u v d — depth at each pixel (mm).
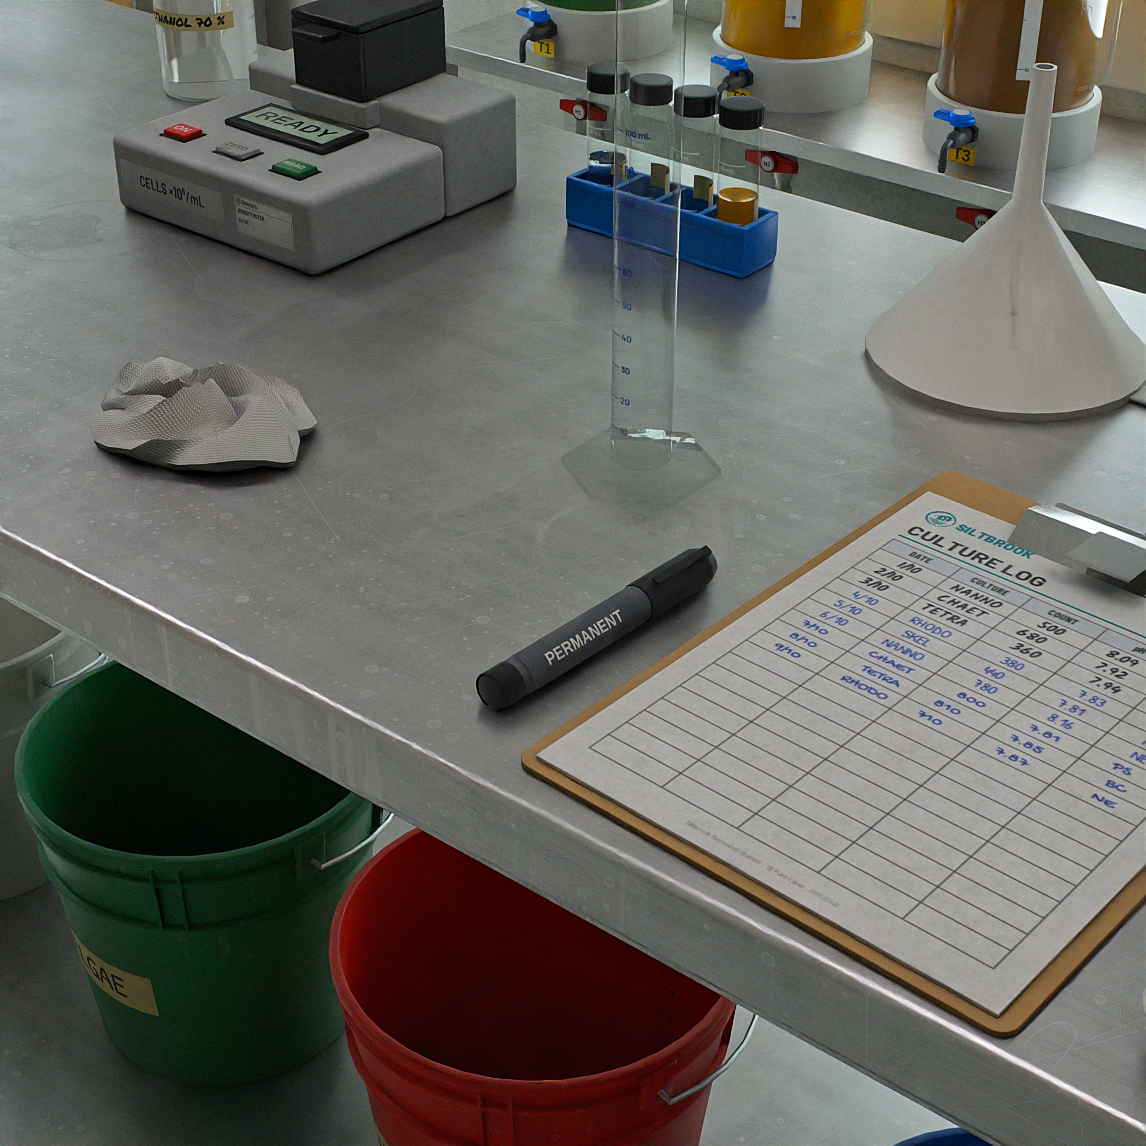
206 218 1206
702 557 868
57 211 1254
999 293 1025
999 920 689
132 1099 1513
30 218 1244
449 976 1456
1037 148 1011
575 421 1015
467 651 838
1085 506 944
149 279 1165
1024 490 957
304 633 849
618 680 820
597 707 799
